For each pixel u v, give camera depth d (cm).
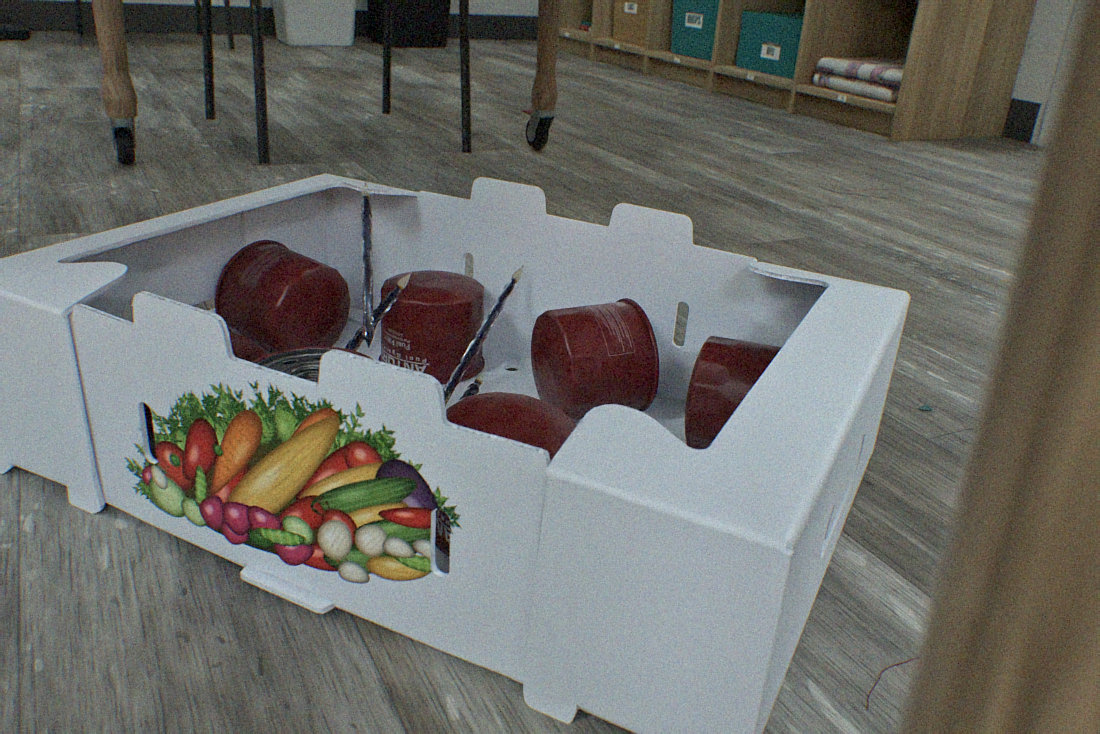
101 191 139.3
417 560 51.2
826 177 182.5
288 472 53.4
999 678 9.4
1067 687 8.7
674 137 211.6
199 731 47.7
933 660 10.7
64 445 63.1
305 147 176.5
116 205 133.1
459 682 52.1
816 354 58.0
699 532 41.6
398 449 48.9
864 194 170.9
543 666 49.1
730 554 41.2
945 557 10.9
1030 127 235.8
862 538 67.8
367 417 49.0
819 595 61.4
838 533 64.3
